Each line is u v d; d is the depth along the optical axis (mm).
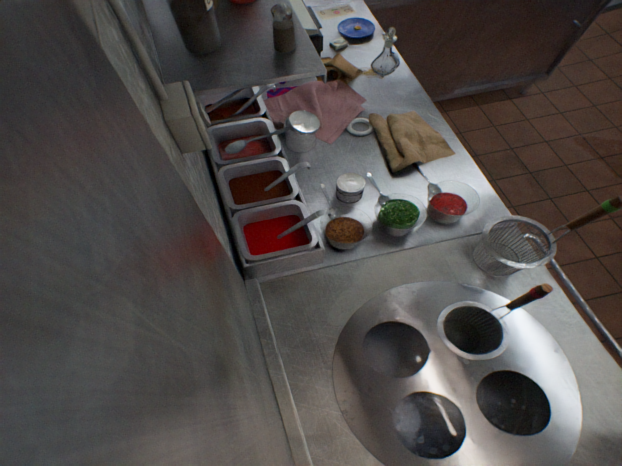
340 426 849
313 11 1434
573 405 859
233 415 366
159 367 217
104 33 377
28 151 154
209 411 289
